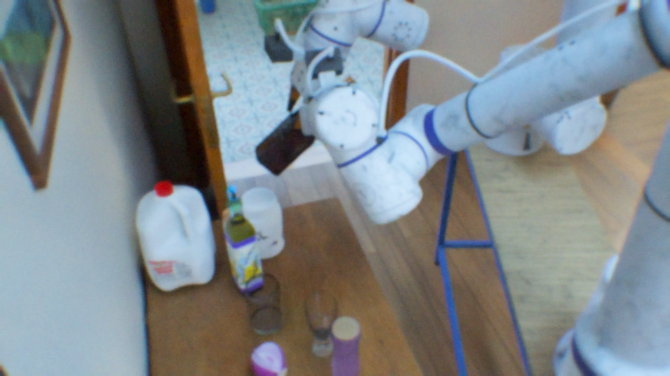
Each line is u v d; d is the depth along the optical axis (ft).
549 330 3.911
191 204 4.093
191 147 8.674
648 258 2.091
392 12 3.654
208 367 3.752
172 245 4.032
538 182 5.190
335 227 4.802
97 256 3.096
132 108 6.254
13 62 2.184
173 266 4.060
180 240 4.057
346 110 2.773
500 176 5.264
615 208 8.743
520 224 4.753
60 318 2.226
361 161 2.859
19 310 1.820
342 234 4.735
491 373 6.521
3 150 1.971
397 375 3.695
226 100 11.402
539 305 4.082
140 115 6.976
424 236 8.300
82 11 4.210
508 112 2.674
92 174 3.406
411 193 2.944
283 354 3.662
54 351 2.074
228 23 14.415
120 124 5.051
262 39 13.642
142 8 7.215
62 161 2.756
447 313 7.202
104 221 3.480
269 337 3.936
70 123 3.092
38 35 2.652
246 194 4.338
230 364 3.769
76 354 2.338
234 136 10.387
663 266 2.050
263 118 10.859
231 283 4.324
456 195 9.022
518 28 9.221
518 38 9.349
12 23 2.268
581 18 2.479
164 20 7.337
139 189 5.459
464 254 8.009
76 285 2.556
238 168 9.627
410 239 8.254
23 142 2.081
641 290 2.174
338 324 3.237
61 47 3.085
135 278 4.186
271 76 12.175
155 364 3.772
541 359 3.731
